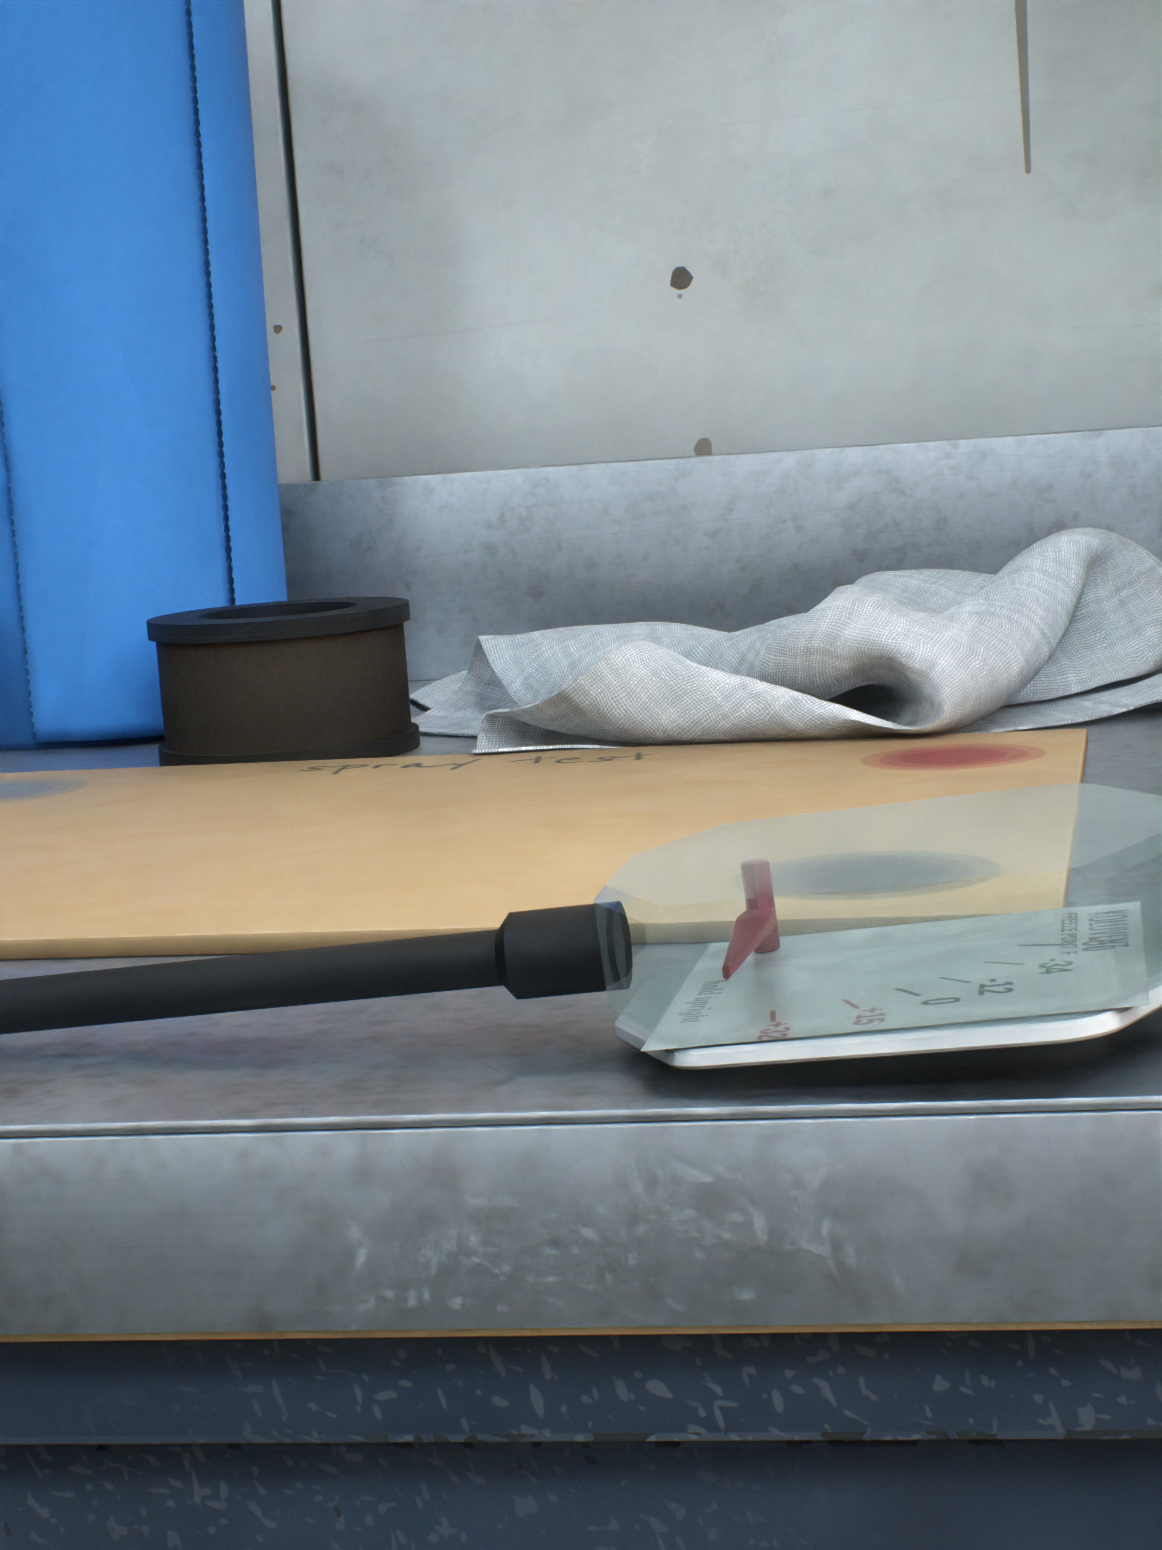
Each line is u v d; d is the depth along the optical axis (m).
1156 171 0.885
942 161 0.895
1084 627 0.722
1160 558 0.861
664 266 0.915
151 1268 0.360
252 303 0.806
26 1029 0.398
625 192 0.913
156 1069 0.386
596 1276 0.351
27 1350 0.379
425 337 0.931
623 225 0.915
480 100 0.916
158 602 0.777
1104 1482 0.372
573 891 0.480
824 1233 0.345
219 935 0.464
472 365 0.930
